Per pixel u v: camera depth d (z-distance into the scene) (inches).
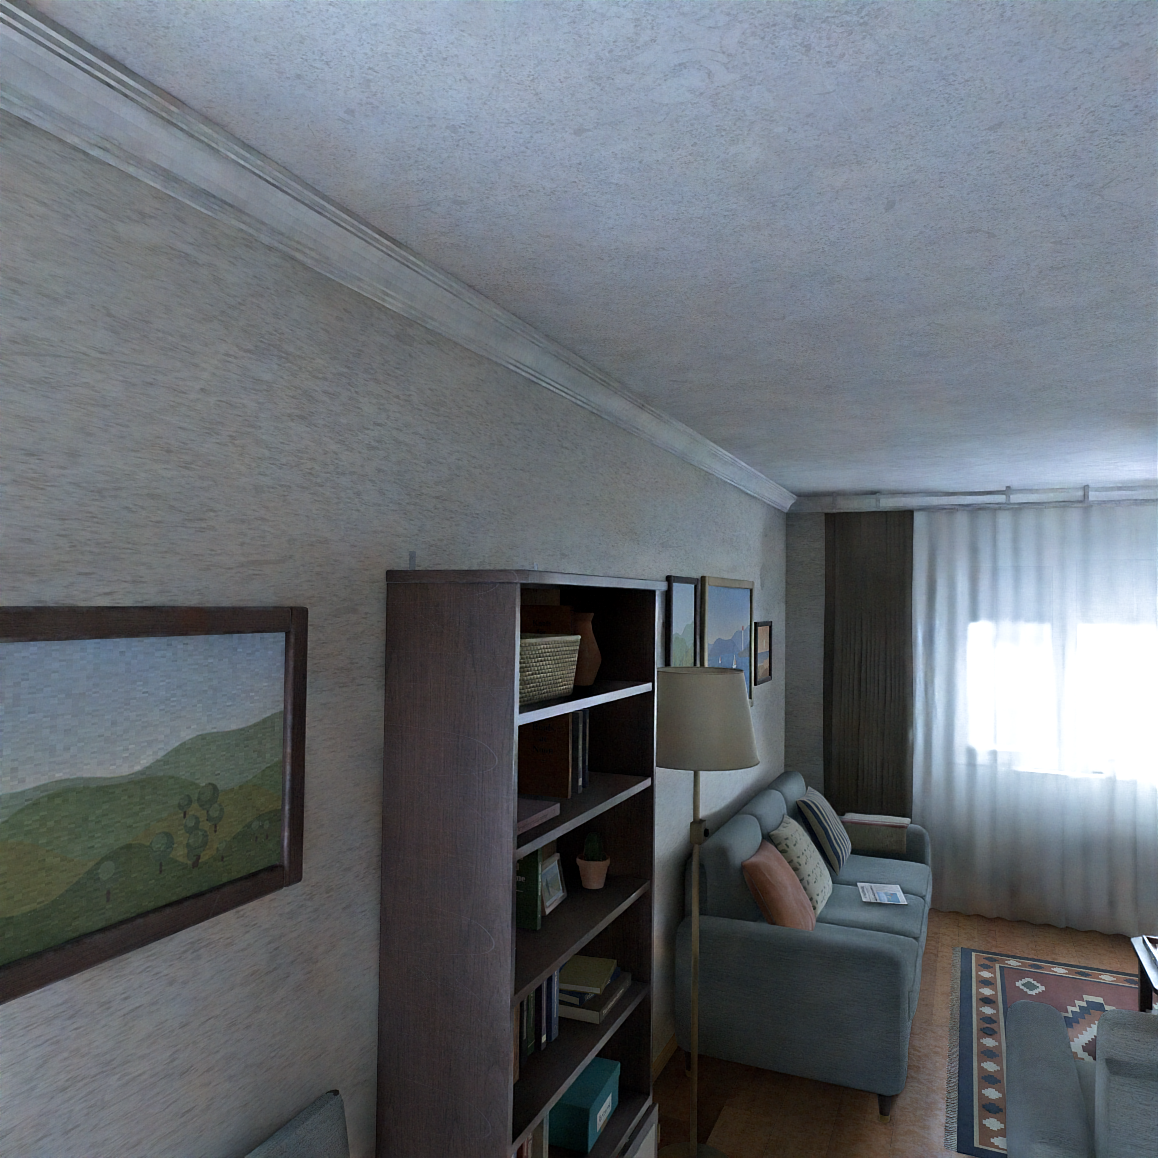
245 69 46.17
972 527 207.45
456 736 68.11
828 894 158.73
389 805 70.36
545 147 53.71
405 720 70.01
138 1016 50.92
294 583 62.68
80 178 47.55
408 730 69.87
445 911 68.01
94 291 48.32
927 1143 119.26
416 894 69.10
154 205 51.87
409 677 69.99
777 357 98.77
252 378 58.99
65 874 46.19
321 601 65.30
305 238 62.18
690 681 108.42
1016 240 66.41
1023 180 57.06
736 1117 124.71
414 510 76.26
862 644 212.08
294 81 47.19
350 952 68.41
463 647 68.12
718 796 169.30
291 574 62.41
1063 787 198.41
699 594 157.20
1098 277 73.61
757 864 139.35
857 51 43.99
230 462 57.24
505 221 64.27
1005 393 114.00
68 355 46.93
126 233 50.15
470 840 67.34
